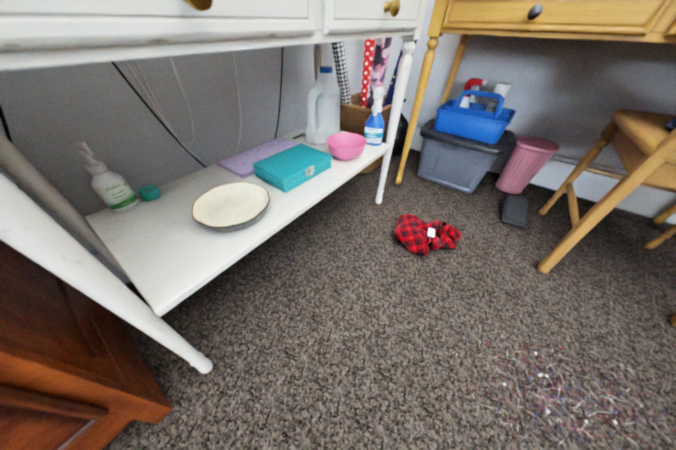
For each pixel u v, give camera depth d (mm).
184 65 637
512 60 1050
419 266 816
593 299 728
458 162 1092
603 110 966
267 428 490
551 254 769
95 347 420
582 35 600
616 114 740
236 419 500
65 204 492
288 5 317
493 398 534
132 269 434
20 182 433
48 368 283
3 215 203
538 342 628
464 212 1049
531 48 995
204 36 258
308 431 487
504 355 603
